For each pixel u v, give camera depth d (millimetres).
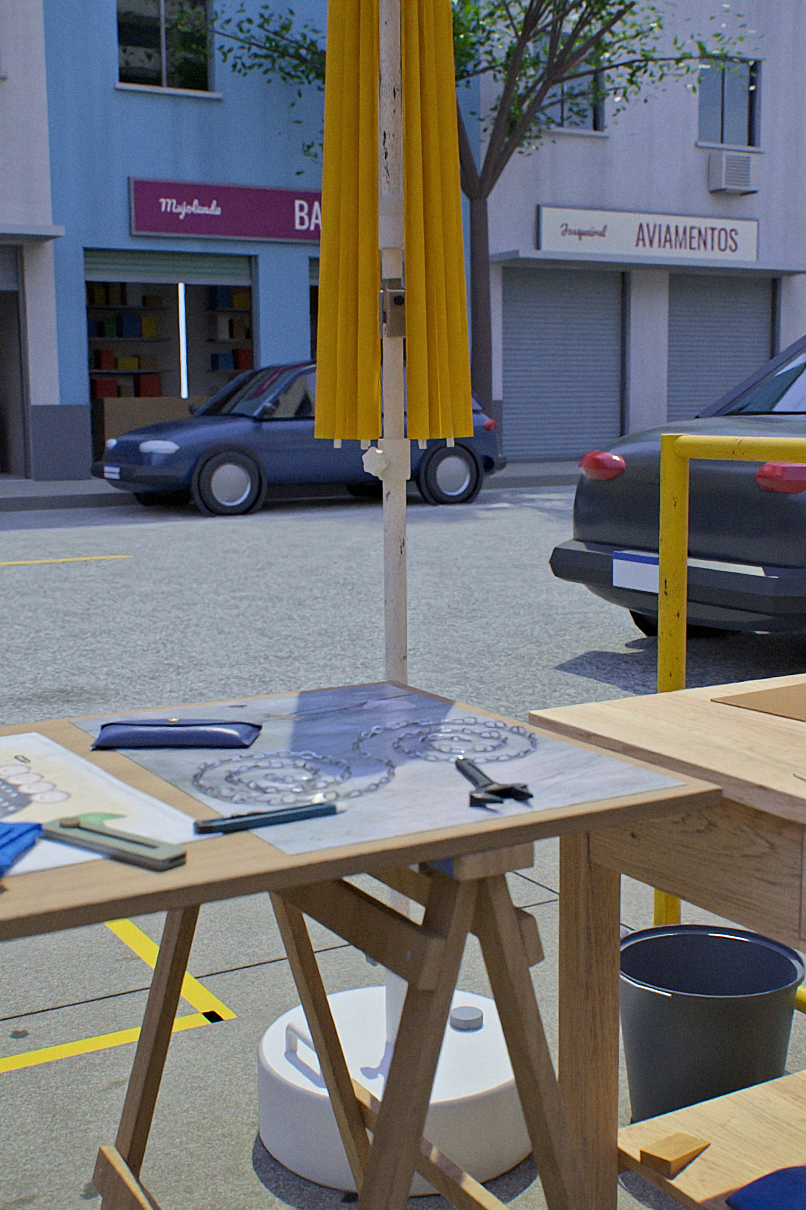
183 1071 2357
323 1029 1759
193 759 1429
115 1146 1683
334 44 1948
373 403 1949
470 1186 1587
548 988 2674
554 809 1246
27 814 1243
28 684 5608
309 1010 1768
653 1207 1949
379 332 2023
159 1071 1657
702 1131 1704
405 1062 1228
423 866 1259
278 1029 2204
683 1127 1714
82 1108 2237
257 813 1201
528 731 1535
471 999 2307
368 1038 2170
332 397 2007
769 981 2216
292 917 1720
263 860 1115
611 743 1501
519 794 1266
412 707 1646
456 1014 2210
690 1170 1619
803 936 1321
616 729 1534
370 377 1944
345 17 1911
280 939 2930
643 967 2256
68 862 1111
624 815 1259
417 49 1896
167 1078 2333
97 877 1079
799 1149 1661
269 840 1163
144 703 5234
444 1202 1966
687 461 2474
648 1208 1946
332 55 1950
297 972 1757
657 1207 1949
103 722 1598
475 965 2786
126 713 1646
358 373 1935
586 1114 1640
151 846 1126
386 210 1975
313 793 1301
